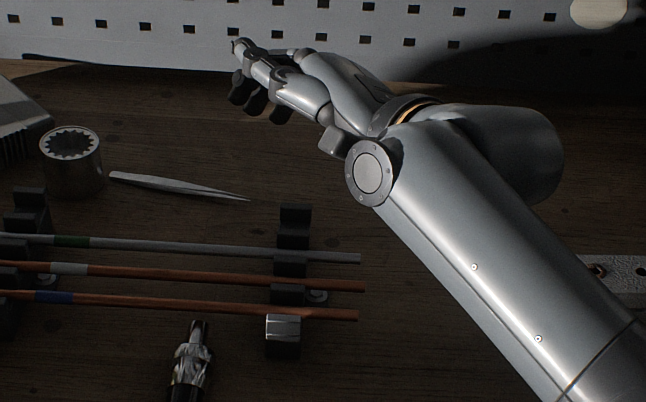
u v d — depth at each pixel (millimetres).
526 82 1044
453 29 1004
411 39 1090
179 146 999
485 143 678
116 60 1049
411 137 661
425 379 814
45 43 1039
